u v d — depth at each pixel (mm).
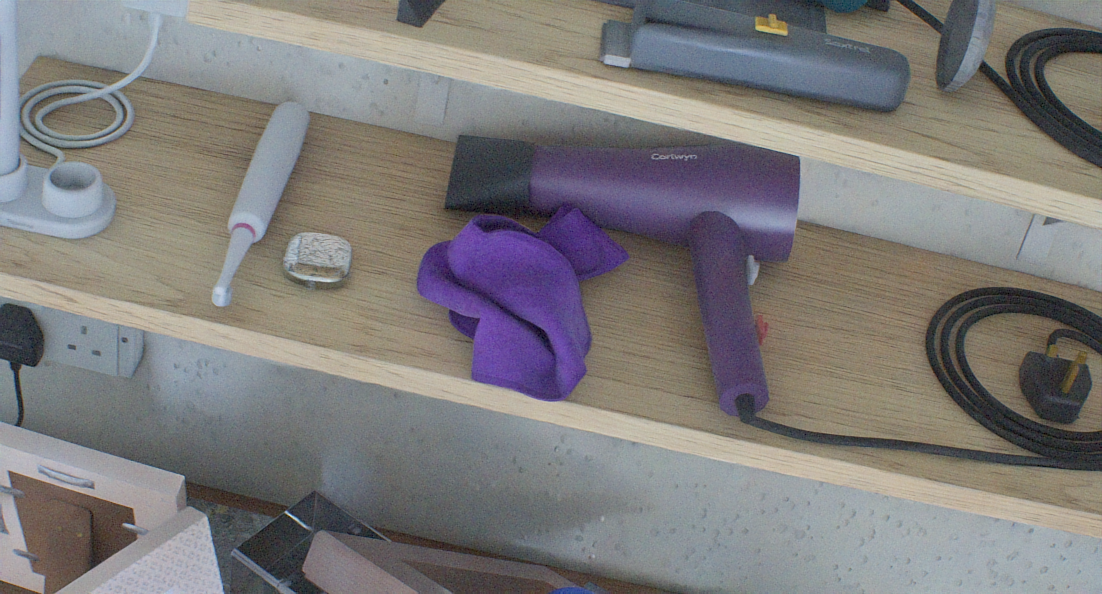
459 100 1192
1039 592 1420
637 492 1403
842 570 1431
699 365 1060
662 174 1115
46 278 1010
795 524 1403
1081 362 1084
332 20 894
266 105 1207
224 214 1095
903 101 940
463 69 901
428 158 1190
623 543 1442
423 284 1048
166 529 1103
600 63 908
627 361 1051
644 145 1196
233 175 1131
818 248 1190
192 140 1156
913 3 1007
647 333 1077
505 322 1013
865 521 1392
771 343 1092
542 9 946
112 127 1144
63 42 1202
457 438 1392
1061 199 900
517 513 1436
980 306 1166
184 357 1377
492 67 898
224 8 895
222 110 1192
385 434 1400
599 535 1440
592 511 1423
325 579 1186
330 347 1009
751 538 1420
